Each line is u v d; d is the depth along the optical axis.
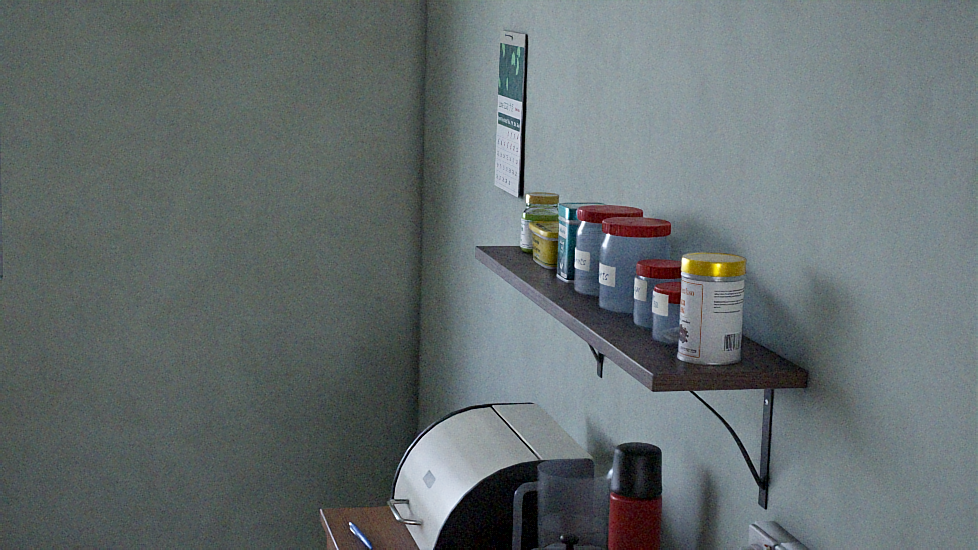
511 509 2.802
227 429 4.643
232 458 4.659
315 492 4.725
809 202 2.175
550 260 2.869
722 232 2.471
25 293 4.470
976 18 1.766
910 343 1.914
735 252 2.423
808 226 2.178
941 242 1.842
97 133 4.442
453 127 4.248
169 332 4.566
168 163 4.493
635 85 2.851
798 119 2.205
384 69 4.573
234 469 4.666
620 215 2.603
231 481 4.669
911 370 1.912
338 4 4.519
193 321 4.575
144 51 4.433
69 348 4.517
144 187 4.490
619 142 2.939
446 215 4.341
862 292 2.030
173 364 4.583
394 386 4.723
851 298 2.059
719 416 2.288
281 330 4.630
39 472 4.554
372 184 4.617
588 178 3.121
